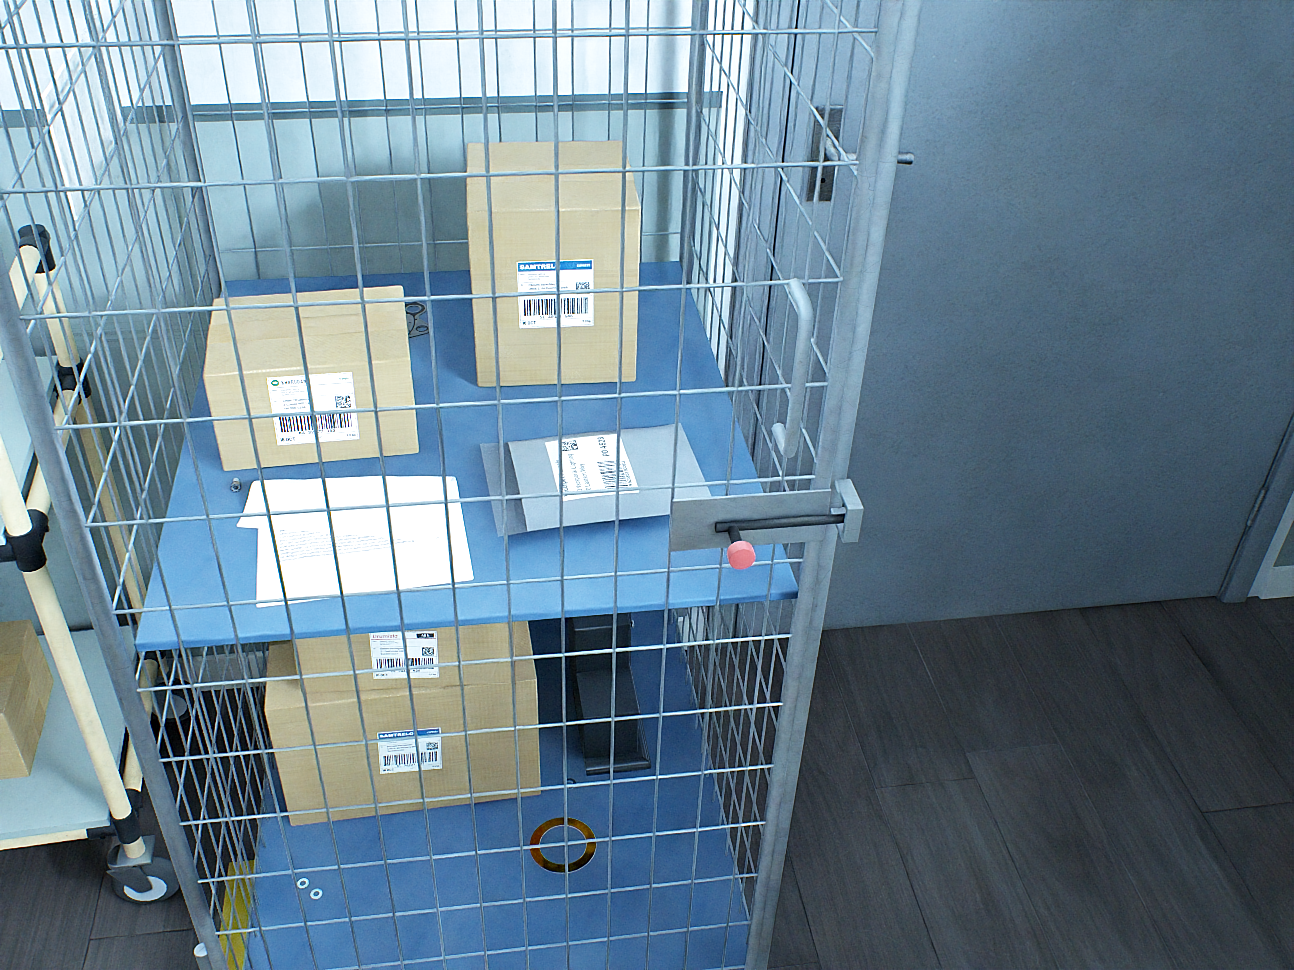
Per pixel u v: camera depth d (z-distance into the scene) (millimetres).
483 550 1316
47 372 1760
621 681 1980
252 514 1058
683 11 1689
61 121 1145
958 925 1963
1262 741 2287
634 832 1891
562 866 1838
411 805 1900
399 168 1763
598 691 1963
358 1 1617
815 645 1290
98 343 940
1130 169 1944
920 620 2498
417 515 1354
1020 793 2175
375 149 1741
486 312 1498
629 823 1904
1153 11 1791
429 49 1669
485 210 1419
